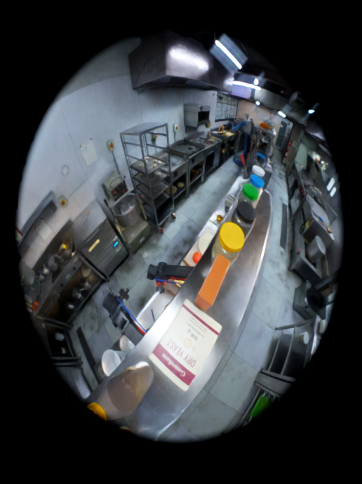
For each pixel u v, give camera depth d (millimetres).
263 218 498
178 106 1996
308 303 965
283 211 2526
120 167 1753
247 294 327
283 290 1478
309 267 1195
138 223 2024
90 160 1256
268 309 1377
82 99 719
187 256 1014
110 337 1280
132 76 998
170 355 226
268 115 3373
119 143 1522
